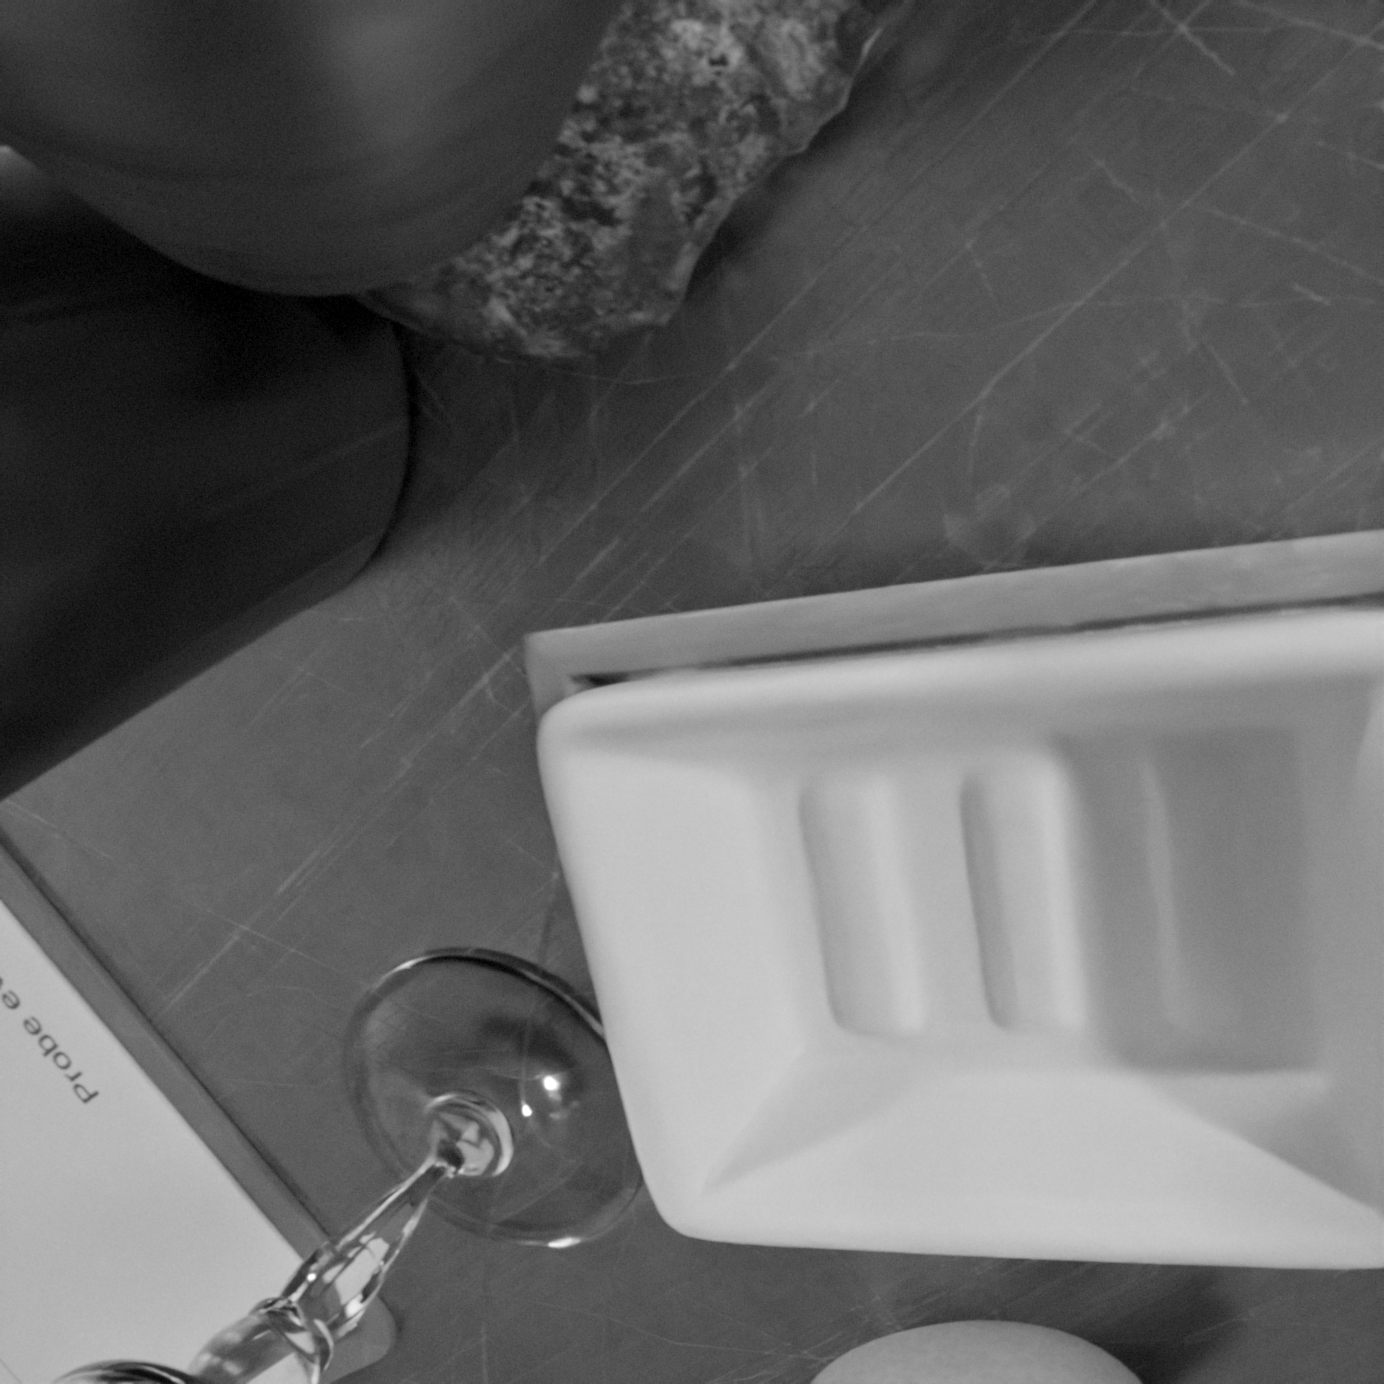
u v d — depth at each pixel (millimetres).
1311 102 205
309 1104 357
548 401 260
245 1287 389
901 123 223
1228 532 234
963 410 239
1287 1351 300
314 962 337
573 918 309
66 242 207
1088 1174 248
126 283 212
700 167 214
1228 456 229
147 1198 385
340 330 248
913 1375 291
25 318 196
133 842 338
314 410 242
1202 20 204
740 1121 271
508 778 298
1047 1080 259
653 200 218
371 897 323
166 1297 401
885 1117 265
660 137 211
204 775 323
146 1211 388
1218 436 229
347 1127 357
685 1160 267
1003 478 242
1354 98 203
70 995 360
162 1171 379
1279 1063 247
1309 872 231
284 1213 373
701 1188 269
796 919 265
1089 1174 248
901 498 249
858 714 216
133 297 212
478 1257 362
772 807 257
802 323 241
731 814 255
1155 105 211
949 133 221
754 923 264
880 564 255
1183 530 237
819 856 257
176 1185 379
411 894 319
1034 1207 248
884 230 230
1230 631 196
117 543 207
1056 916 247
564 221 221
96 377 203
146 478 210
